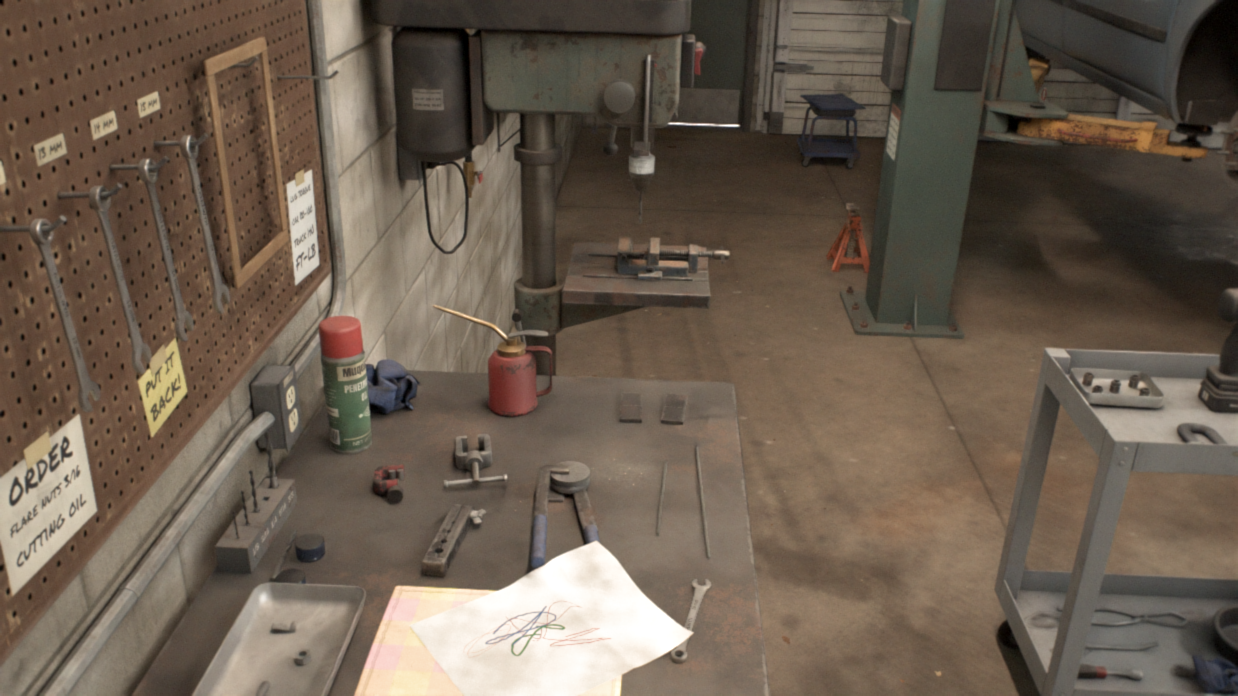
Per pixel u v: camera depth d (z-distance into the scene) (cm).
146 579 121.0
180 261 126.1
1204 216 607.5
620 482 162.1
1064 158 723.1
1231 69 364.8
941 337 439.4
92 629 112.1
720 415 182.6
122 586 118.8
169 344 124.0
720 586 139.3
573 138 702.0
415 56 203.5
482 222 354.8
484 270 362.4
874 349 428.0
